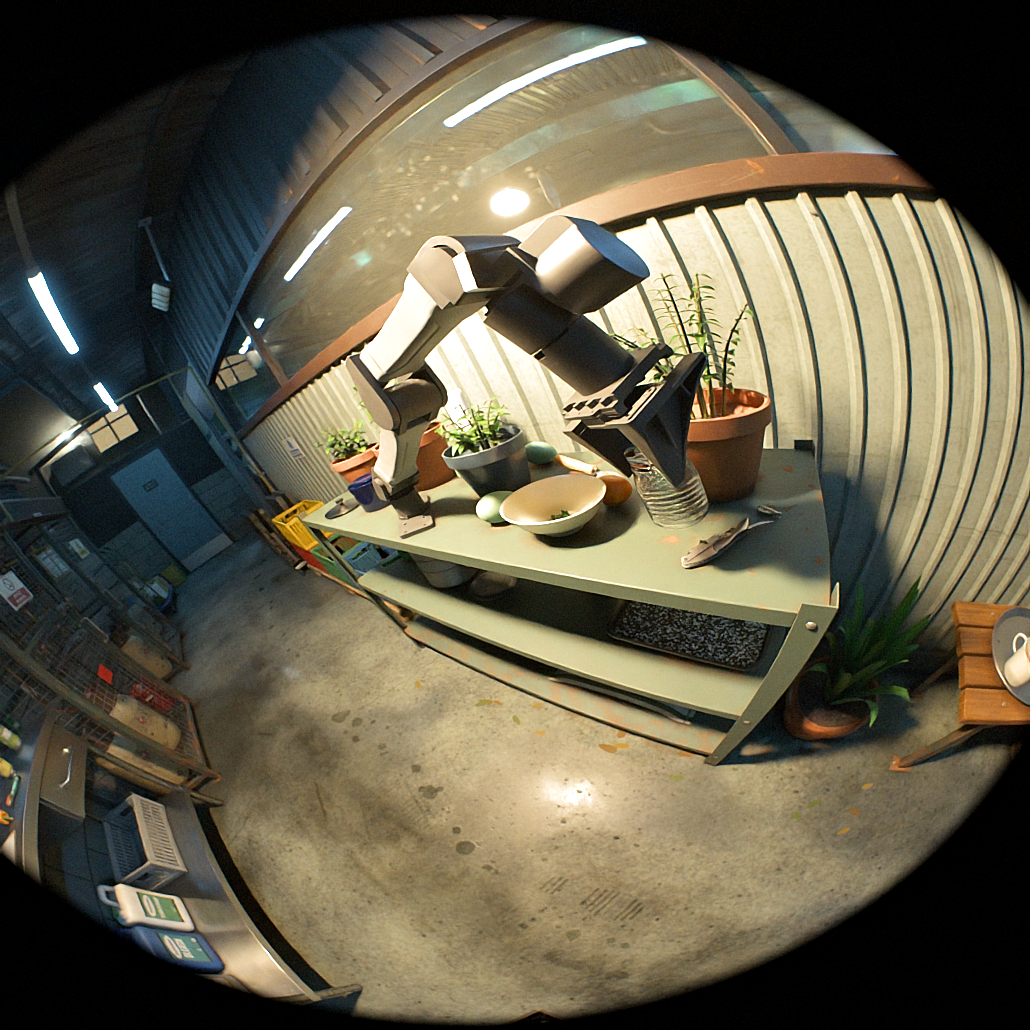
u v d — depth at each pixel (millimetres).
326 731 1146
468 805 728
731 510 386
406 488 704
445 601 963
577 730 872
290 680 1510
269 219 737
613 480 473
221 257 1043
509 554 493
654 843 444
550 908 336
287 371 4840
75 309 1062
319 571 2337
